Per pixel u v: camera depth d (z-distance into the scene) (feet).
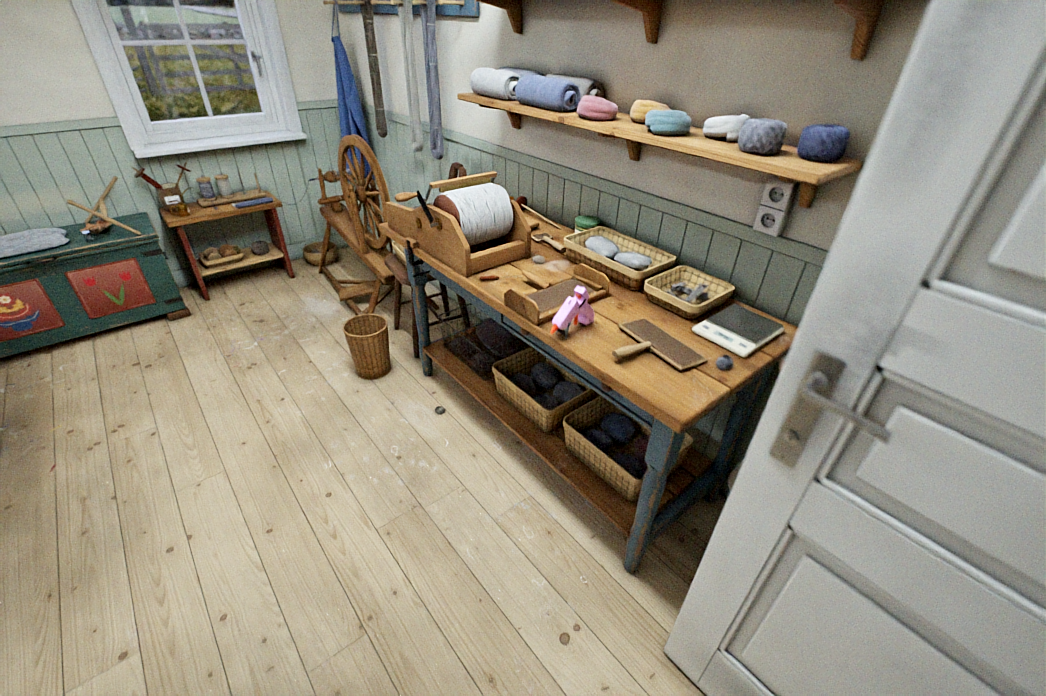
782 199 4.079
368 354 7.246
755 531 3.047
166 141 8.931
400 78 8.400
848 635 2.790
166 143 8.858
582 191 5.998
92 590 4.720
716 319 4.354
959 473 2.063
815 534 2.714
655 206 5.205
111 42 7.882
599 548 5.275
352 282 9.767
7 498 5.562
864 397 2.255
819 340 2.320
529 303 4.278
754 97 4.077
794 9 3.635
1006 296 1.766
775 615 3.184
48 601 4.615
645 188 5.259
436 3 6.778
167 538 5.216
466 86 7.053
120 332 8.464
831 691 3.034
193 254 9.780
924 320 1.959
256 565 4.997
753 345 4.056
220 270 9.402
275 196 10.267
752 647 3.465
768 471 2.813
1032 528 1.924
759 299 4.682
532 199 6.804
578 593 4.855
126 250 7.908
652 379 3.732
